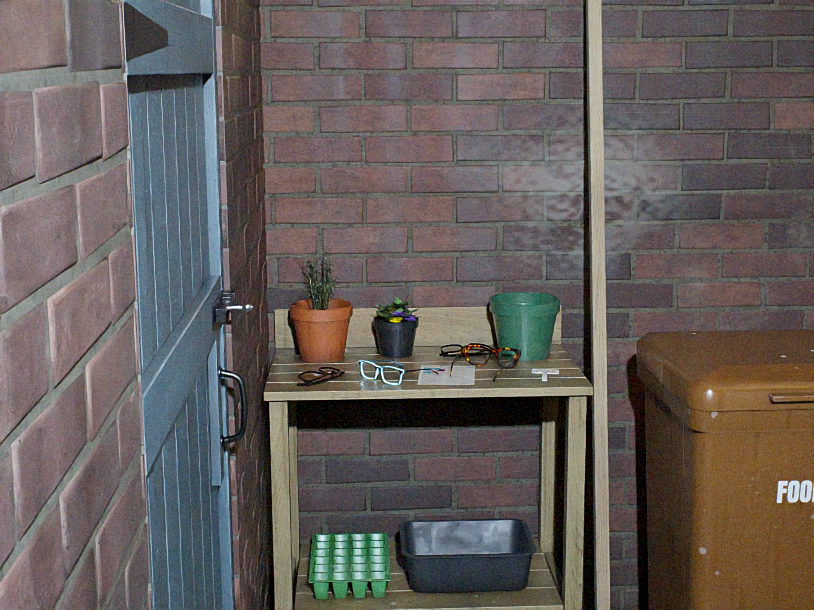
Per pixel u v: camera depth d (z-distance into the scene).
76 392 0.959
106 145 1.081
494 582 2.868
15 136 0.795
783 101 3.038
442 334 3.085
